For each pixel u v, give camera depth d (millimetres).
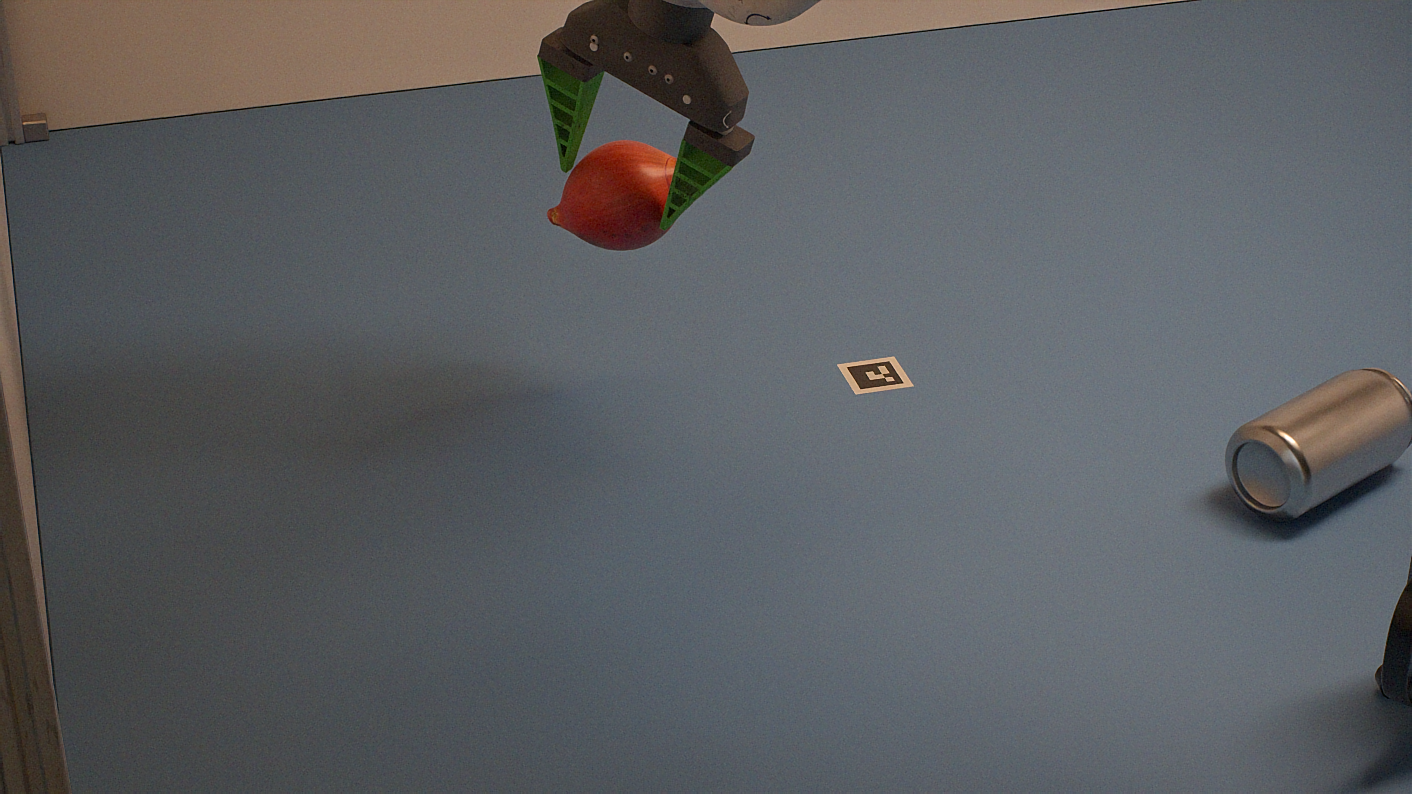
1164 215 1953
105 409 1711
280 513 1602
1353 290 1849
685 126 2094
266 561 1557
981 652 1475
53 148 2061
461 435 1681
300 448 1668
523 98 2142
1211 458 1655
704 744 1404
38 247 1913
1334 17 2289
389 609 1513
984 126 2092
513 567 1550
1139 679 1453
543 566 1551
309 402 1718
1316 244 1911
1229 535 1578
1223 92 2149
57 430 1688
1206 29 2266
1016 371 1751
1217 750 1398
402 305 1834
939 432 1683
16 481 771
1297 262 1887
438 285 1860
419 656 1473
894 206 1968
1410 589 1336
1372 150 2051
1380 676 1432
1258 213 1956
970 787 1372
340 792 1369
